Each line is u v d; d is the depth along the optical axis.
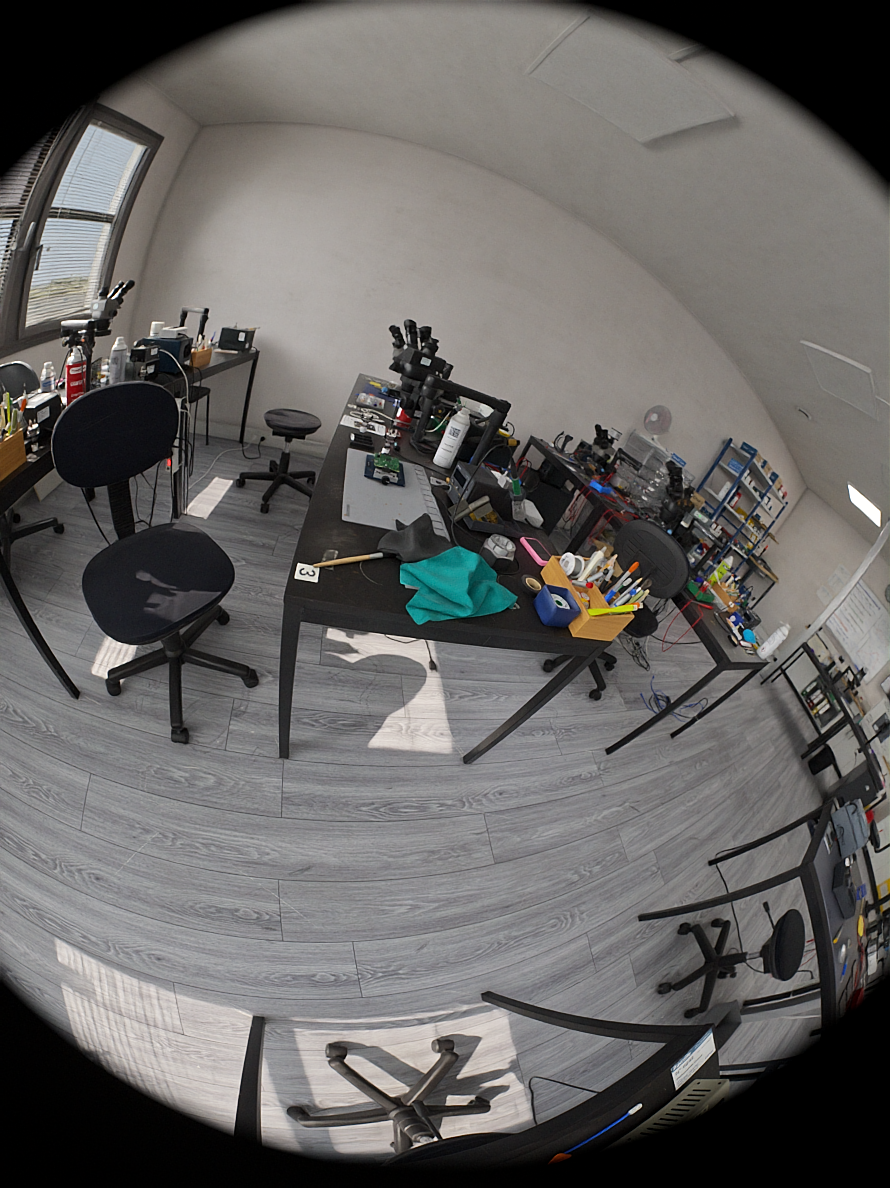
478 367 2.251
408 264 1.652
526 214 1.419
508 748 1.242
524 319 2.015
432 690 1.331
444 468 1.105
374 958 0.516
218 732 0.859
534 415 2.572
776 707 2.546
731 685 2.418
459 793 1.030
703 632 1.084
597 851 0.969
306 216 1.257
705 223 0.749
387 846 0.810
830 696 2.590
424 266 1.676
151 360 0.822
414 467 0.998
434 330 2.018
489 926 0.675
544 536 0.996
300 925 0.531
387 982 0.461
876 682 1.998
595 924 0.714
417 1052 0.267
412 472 0.967
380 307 1.844
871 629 2.259
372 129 0.796
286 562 1.535
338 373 2.122
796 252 0.442
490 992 0.472
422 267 1.680
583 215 1.366
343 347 1.998
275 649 1.179
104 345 1.186
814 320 0.759
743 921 0.656
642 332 2.088
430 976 0.504
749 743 1.845
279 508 1.820
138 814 0.543
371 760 1.016
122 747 0.649
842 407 1.178
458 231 1.508
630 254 1.601
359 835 0.808
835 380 1.001
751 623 1.212
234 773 0.791
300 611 0.493
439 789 1.019
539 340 2.138
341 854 0.743
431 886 0.747
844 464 1.810
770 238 0.501
